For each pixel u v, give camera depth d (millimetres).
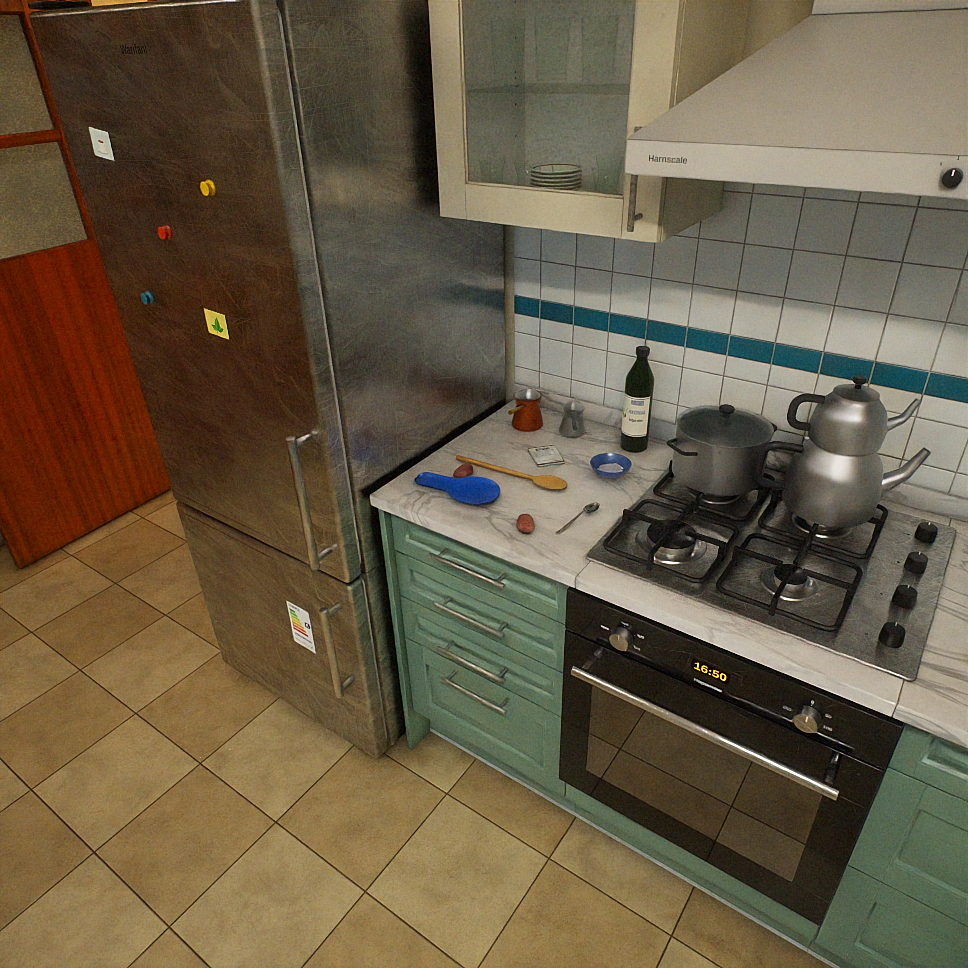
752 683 1256
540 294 1878
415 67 1426
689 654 1310
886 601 1301
